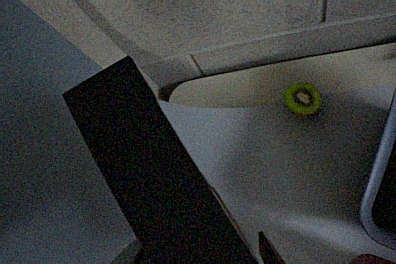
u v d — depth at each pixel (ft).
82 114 0.383
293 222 1.336
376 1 1.200
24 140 0.697
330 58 1.501
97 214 0.930
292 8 1.251
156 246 0.341
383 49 1.425
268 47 1.535
